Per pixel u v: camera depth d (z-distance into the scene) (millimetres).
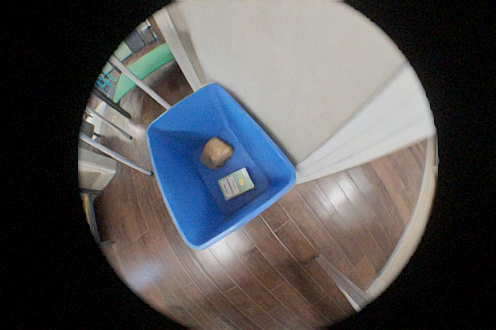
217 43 262
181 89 905
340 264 469
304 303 398
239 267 492
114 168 639
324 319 332
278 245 531
